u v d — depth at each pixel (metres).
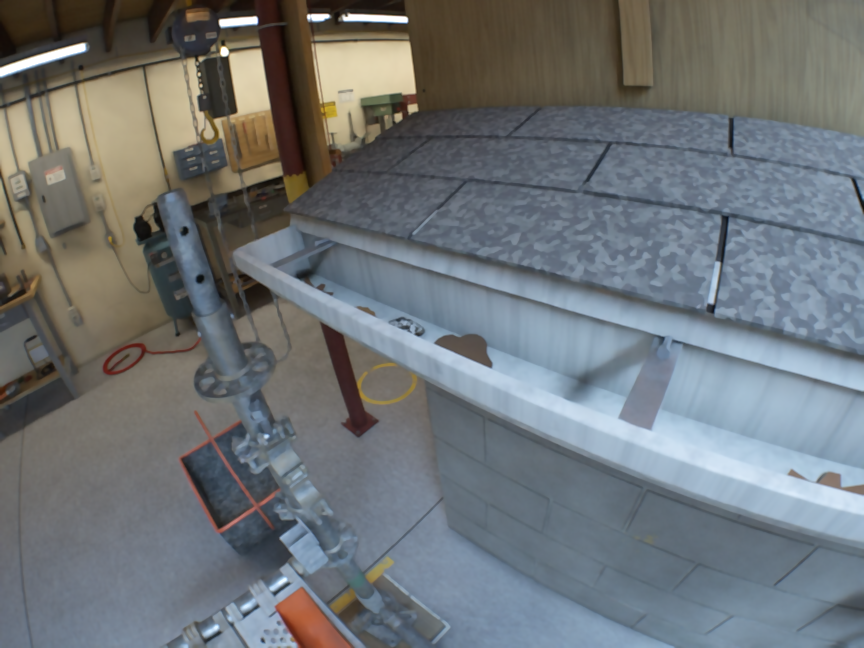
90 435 1.776
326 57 3.819
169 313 2.818
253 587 0.547
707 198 0.306
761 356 0.211
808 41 0.294
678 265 0.269
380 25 4.229
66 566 0.945
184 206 0.380
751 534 0.455
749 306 0.216
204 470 1.519
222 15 2.351
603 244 0.317
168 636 0.809
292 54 1.218
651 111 0.476
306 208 0.588
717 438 0.247
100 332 2.618
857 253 0.194
